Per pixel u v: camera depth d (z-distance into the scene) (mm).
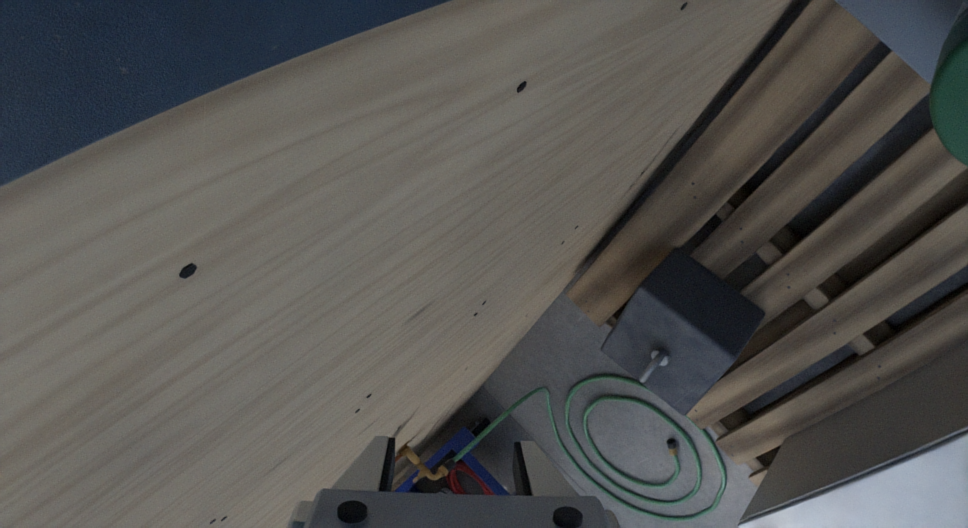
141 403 344
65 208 193
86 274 226
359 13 214
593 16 429
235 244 300
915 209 1123
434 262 608
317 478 1134
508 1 322
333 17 205
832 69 1109
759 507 1397
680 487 2233
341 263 427
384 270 510
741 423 1793
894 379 1315
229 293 332
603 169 933
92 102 154
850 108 1121
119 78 155
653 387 1564
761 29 1092
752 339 1691
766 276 1423
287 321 430
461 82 355
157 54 160
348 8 208
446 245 595
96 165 191
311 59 239
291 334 455
